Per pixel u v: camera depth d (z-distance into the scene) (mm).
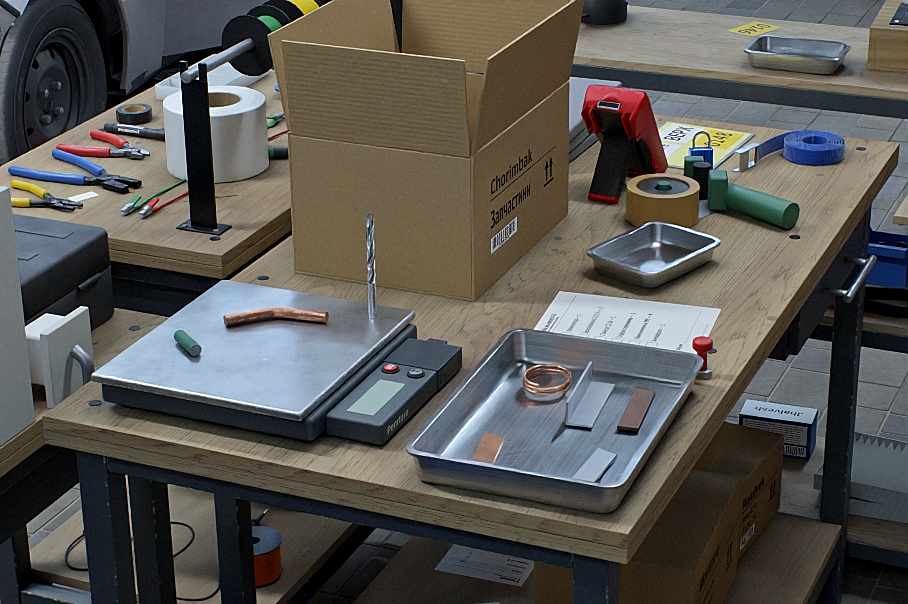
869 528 3413
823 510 3270
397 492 2061
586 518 1994
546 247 2674
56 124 5203
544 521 1999
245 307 2378
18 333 2307
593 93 2812
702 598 2879
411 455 2046
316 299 2398
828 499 3258
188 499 3334
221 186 2914
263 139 2954
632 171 2932
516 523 2014
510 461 2104
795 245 2668
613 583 2051
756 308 2475
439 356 2285
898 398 4147
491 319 2454
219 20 5766
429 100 2414
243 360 2239
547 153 2672
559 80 2667
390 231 2516
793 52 3247
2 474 2314
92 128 3174
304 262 2588
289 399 2145
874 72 3161
